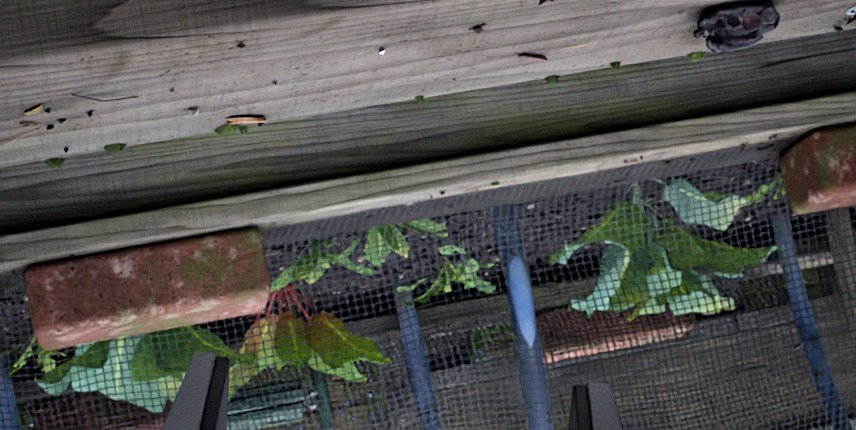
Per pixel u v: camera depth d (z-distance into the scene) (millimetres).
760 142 1956
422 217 1980
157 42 655
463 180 1870
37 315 1800
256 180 1867
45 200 1836
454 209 1973
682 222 2724
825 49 1972
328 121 1887
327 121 1887
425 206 1928
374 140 1890
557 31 738
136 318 1817
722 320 4112
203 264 1829
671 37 780
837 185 1926
